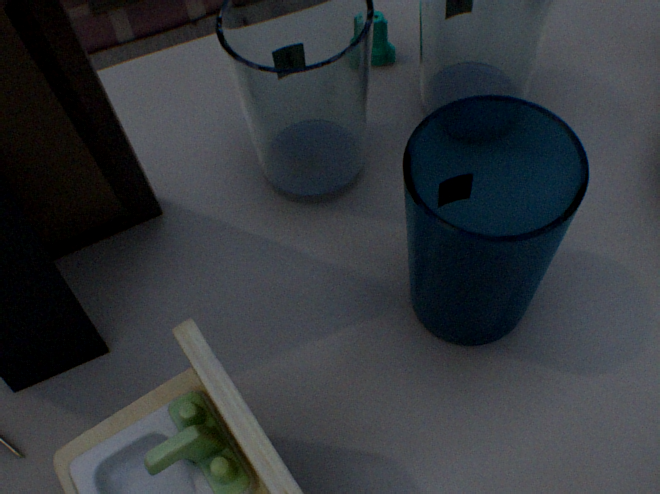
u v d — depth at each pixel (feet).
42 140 0.987
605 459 1.112
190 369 0.896
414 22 1.468
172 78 1.479
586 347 1.180
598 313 1.198
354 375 1.204
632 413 1.133
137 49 4.841
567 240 1.252
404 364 1.202
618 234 1.247
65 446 0.877
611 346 1.176
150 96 1.468
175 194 1.371
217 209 1.348
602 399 1.146
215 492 0.823
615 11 1.431
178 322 1.273
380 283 1.259
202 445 0.809
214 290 1.288
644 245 1.234
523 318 1.209
